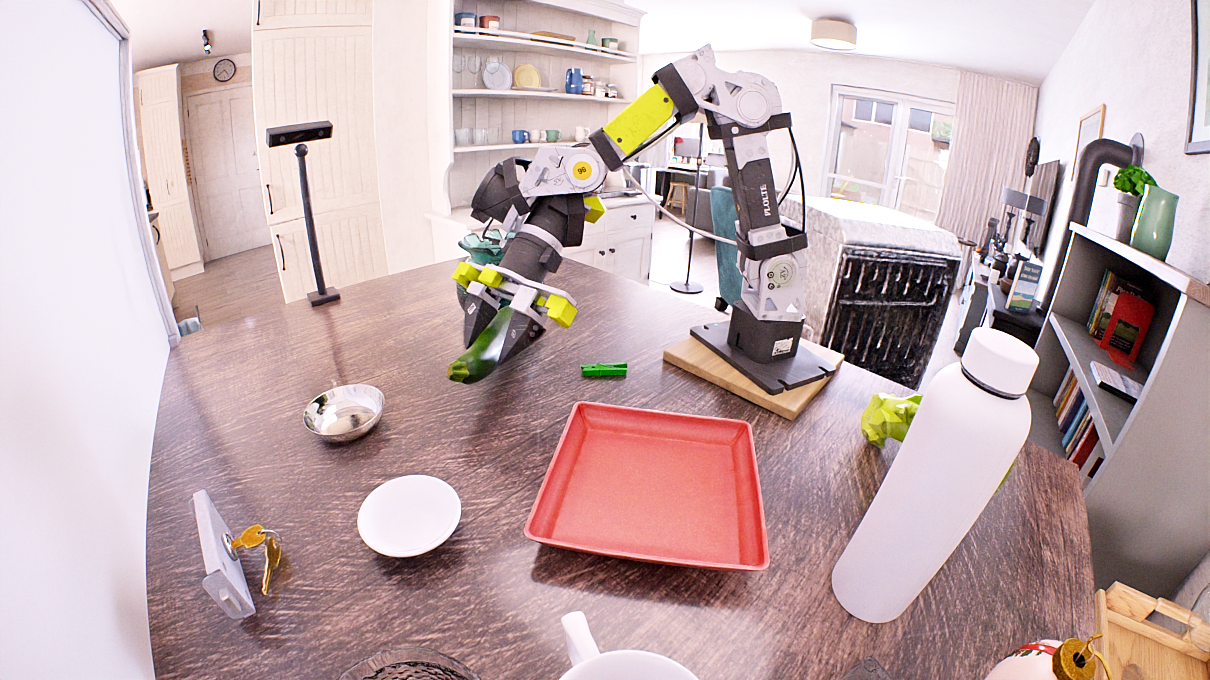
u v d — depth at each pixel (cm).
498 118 227.6
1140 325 59.6
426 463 39.6
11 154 10.8
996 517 32.1
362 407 46.4
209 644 18.8
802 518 35.0
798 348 59.1
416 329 65.2
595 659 16.7
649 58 639.9
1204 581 19.3
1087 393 53.0
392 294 78.0
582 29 240.4
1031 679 8.4
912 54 351.8
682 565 28.7
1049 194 197.8
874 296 161.8
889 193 475.9
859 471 40.0
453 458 40.6
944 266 159.6
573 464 39.6
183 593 21.4
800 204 177.4
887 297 162.9
